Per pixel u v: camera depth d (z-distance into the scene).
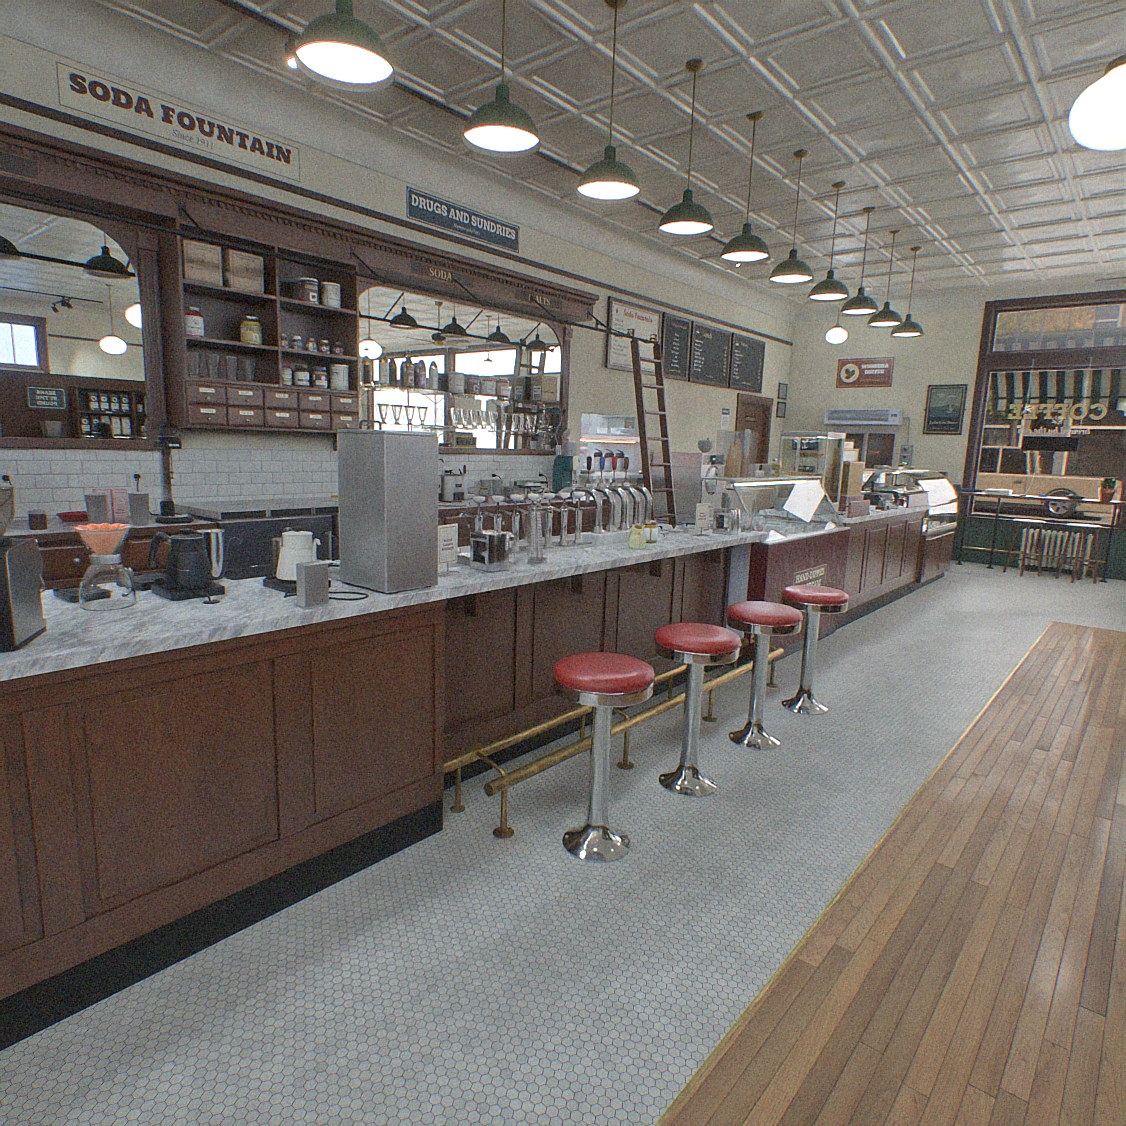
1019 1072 1.694
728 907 2.266
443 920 2.158
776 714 3.931
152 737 1.820
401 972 1.943
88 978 1.780
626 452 13.306
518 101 4.651
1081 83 4.184
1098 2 3.426
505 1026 1.776
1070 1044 1.781
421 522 2.397
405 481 2.324
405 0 3.603
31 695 1.604
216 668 1.917
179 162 4.285
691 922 2.188
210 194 4.152
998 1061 1.723
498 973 1.951
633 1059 1.693
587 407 7.520
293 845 2.172
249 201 4.298
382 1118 1.525
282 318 4.883
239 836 2.038
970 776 3.254
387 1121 1.519
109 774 1.754
